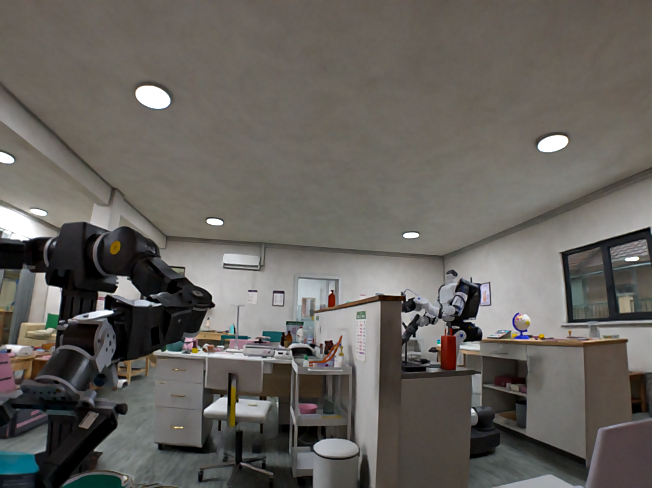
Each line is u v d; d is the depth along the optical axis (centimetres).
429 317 270.8
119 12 153.5
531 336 296.0
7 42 165.2
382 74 210.2
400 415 151.3
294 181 391.3
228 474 182.1
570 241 406.5
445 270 763.8
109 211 403.0
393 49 186.9
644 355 287.1
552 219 442.8
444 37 173.3
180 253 670.7
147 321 43.9
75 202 465.3
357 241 664.6
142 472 167.2
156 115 256.0
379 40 180.5
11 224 483.4
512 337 310.2
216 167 356.5
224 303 665.3
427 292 751.0
